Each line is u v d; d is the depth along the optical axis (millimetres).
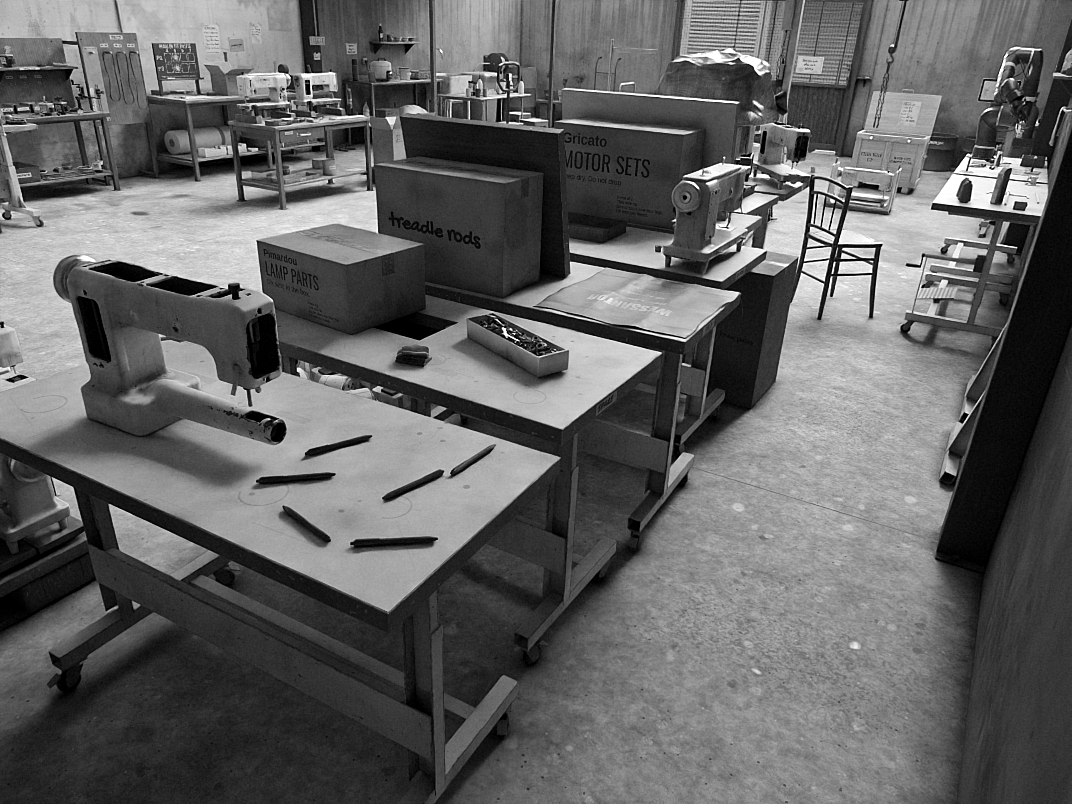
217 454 1539
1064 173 2095
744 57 3904
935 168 10476
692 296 2558
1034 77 5496
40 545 2204
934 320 4522
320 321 2200
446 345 2102
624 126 3433
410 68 10627
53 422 1632
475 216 2414
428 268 2580
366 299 2149
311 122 7036
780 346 3807
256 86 6822
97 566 1973
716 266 2915
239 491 1423
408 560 1259
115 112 7500
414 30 11170
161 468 1484
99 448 1543
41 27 7034
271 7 9041
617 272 2787
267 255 2240
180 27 8157
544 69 13453
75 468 1473
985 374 3631
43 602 2236
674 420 2533
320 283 2143
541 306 2415
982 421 2426
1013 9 9917
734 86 3720
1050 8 6628
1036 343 2274
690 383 3154
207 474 1471
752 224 3606
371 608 1160
